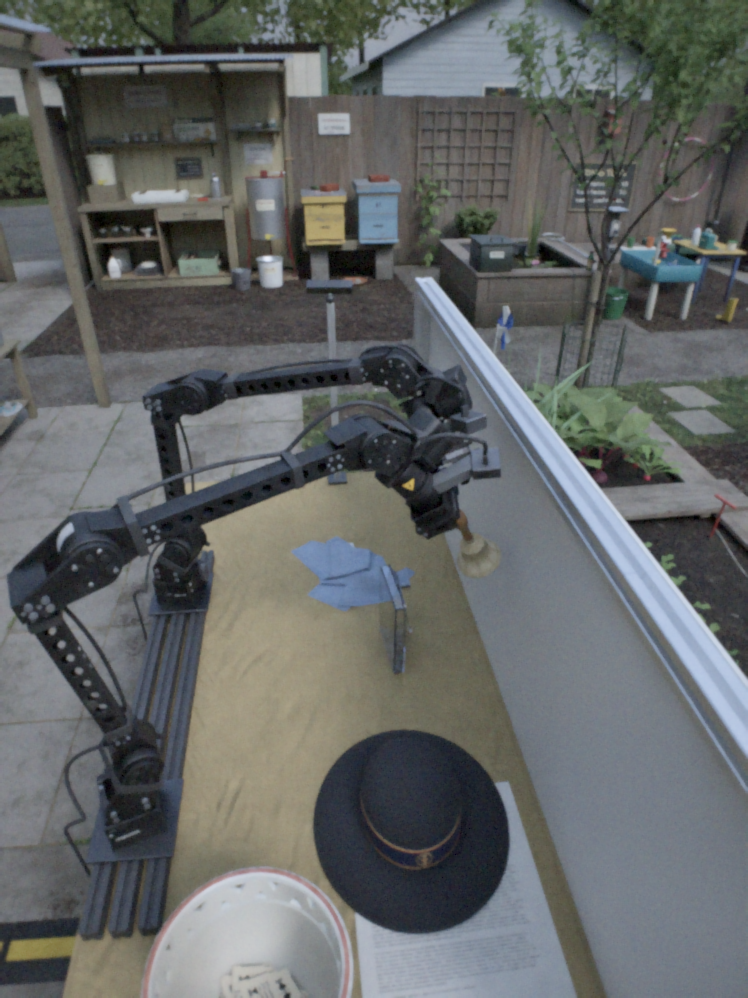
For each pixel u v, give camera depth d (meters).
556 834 1.004
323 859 0.992
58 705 2.109
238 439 3.772
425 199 7.104
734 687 0.523
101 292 6.701
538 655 1.045
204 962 0.795
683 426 3.908
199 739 1.192
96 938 0.887
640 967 0.732
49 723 2.046
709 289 6.800
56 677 2.213
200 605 1.457
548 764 1.025
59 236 3.548
